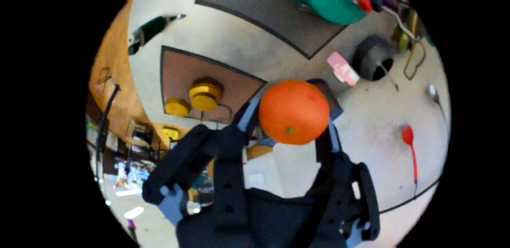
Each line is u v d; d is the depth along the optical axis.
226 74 0.195
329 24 0.124
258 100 0.086
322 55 0.192
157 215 1.076
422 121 0.082
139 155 1.200
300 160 0.434
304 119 0.059
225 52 0.155
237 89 0.240
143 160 1.217
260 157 0.680
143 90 0.142
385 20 0.073
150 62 0.105
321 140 0.078
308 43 0.162
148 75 0.123
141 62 0.092
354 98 0.293
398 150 0.149
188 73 0.164
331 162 0.057
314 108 0.058
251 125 0.073
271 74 0.224
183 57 0.132
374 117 0.233
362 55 0.160
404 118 0.145
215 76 0.192
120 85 0.479
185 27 0.092
